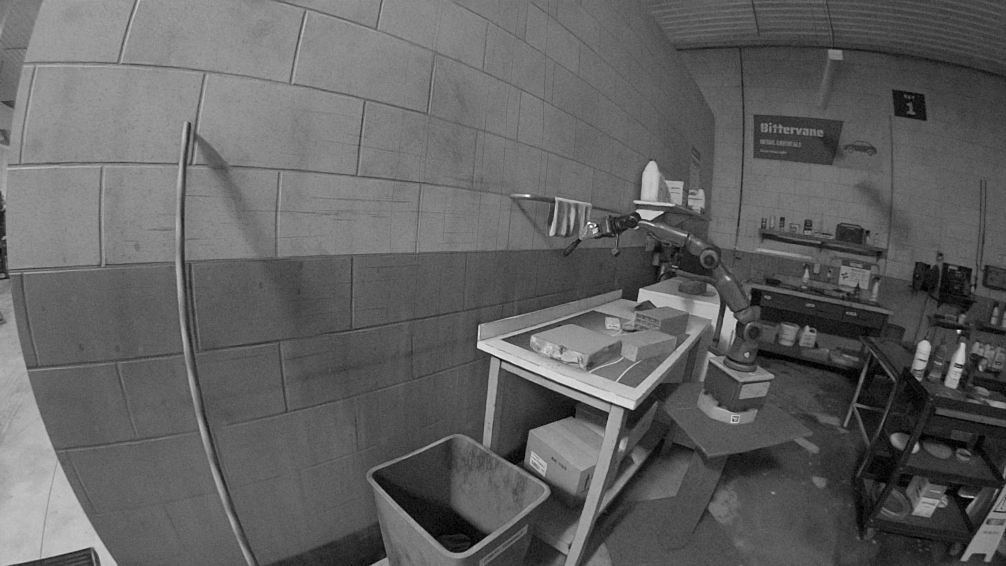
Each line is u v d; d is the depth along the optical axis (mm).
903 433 955
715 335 1272
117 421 476
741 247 4029
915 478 810
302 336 824
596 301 1924
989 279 1477
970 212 1717
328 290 863
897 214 2521
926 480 699
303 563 843
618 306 1967
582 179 1667
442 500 1168
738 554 1031
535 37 1276
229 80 593
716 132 4136
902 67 2139
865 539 804
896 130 2394
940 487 603
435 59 973
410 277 1046
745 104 3804
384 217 952
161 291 561
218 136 606
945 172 1950
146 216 520
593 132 1689
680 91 2782
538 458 1452
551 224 1395
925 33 1578
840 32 2564
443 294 1150
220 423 672
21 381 1090
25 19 1499
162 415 563
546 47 1334
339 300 889
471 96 1099
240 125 637
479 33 1072
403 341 1060
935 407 674
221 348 672
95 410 437
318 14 696
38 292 342
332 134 802
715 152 4179
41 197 332
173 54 486
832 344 3164
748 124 3816
